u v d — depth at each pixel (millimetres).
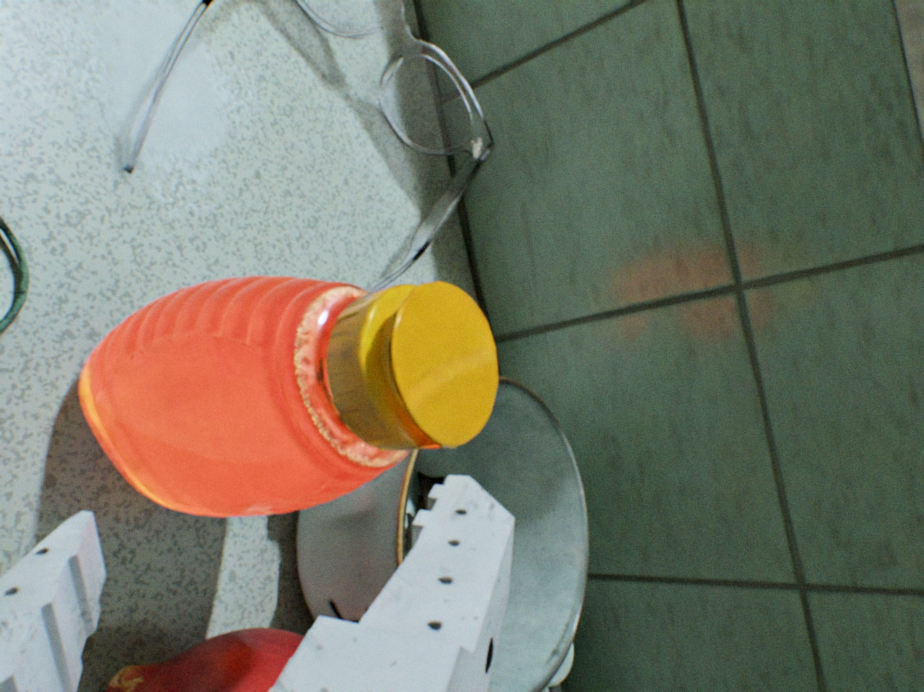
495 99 398
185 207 274
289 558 286
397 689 69
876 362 301
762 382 332
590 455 395
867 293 299
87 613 111
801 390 321
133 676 221
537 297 401
